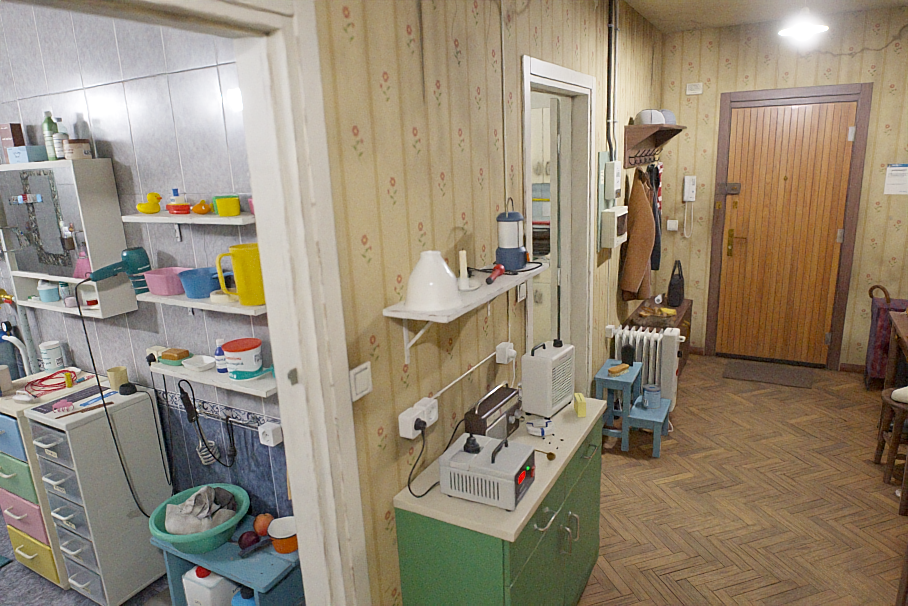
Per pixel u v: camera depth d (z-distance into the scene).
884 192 4.098
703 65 4.454
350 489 1.496
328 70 1.311
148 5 0.959
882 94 3.970
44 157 2.322
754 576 2.418
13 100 2.457
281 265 1.351
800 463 3.247
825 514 2.793
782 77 4.228
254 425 2.189
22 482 2.389
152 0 0.939
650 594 2.351
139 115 2.082
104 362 2.601
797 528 2.703
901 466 3.162
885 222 4.138
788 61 4.186
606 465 3.327
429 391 1.828
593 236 3.239
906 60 3.863
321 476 1.461
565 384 2.209
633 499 2.994
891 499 2.878
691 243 4.810
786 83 4.225
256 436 2.199
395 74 1.532
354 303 1.465
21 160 2.304
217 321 2.145
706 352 4.948
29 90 2.382
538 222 5.123
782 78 4.229
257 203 1.340
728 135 4.489
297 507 1.538
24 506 2.440
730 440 3.538
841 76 4.057
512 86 2.174
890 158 4.035
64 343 2.735
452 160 1.831
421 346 1.763
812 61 4.117
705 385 4.356
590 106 3.027
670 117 4.046
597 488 2.332
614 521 2.825
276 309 1.394
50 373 2.672
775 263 4.546
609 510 2.913
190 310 2.197
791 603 2.264
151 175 2.130
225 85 1.847
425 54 1.645
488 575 1.592
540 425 2.086
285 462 2.152
